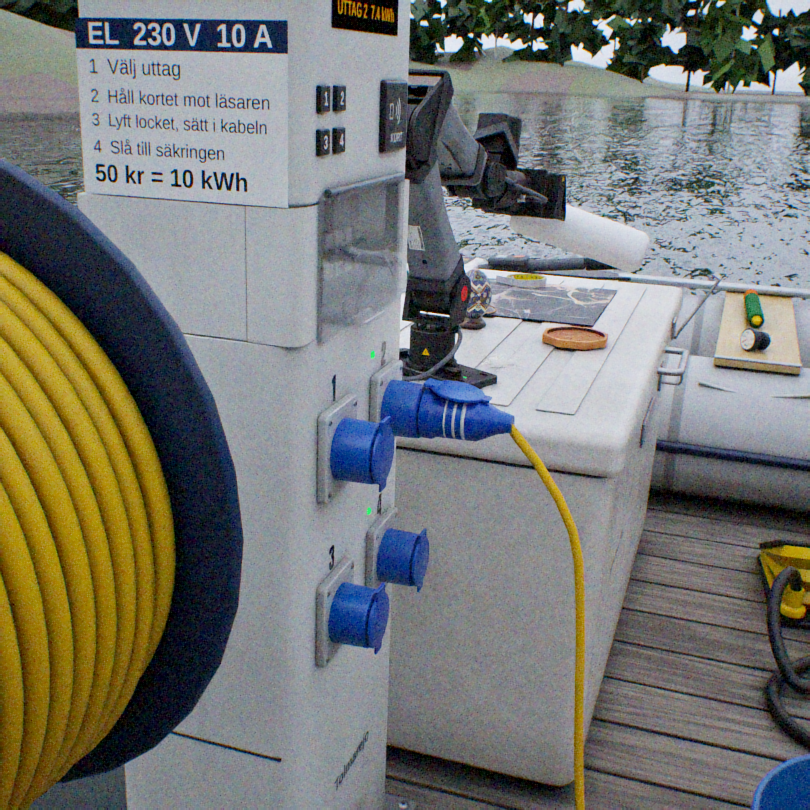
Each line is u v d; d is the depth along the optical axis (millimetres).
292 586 963
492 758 1413
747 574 2084
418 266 1356
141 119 868
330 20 854
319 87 844
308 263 876
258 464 928
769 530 2293
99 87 873
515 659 1352
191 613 619
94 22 858
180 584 615
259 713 1010
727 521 2342
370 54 950
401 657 1413
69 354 555
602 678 1706
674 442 2300
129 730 664
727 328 2621
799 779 1118
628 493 1554
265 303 879
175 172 872
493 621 1346
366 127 965
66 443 525
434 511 1325
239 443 928
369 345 1052
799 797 1123
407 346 1562
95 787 2071
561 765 1382
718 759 1512
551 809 1398
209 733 1039
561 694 1345
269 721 1008
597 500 1248
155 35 842
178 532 605
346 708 1134
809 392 2251
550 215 1577
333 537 1023
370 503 1122
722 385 2301
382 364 1098
